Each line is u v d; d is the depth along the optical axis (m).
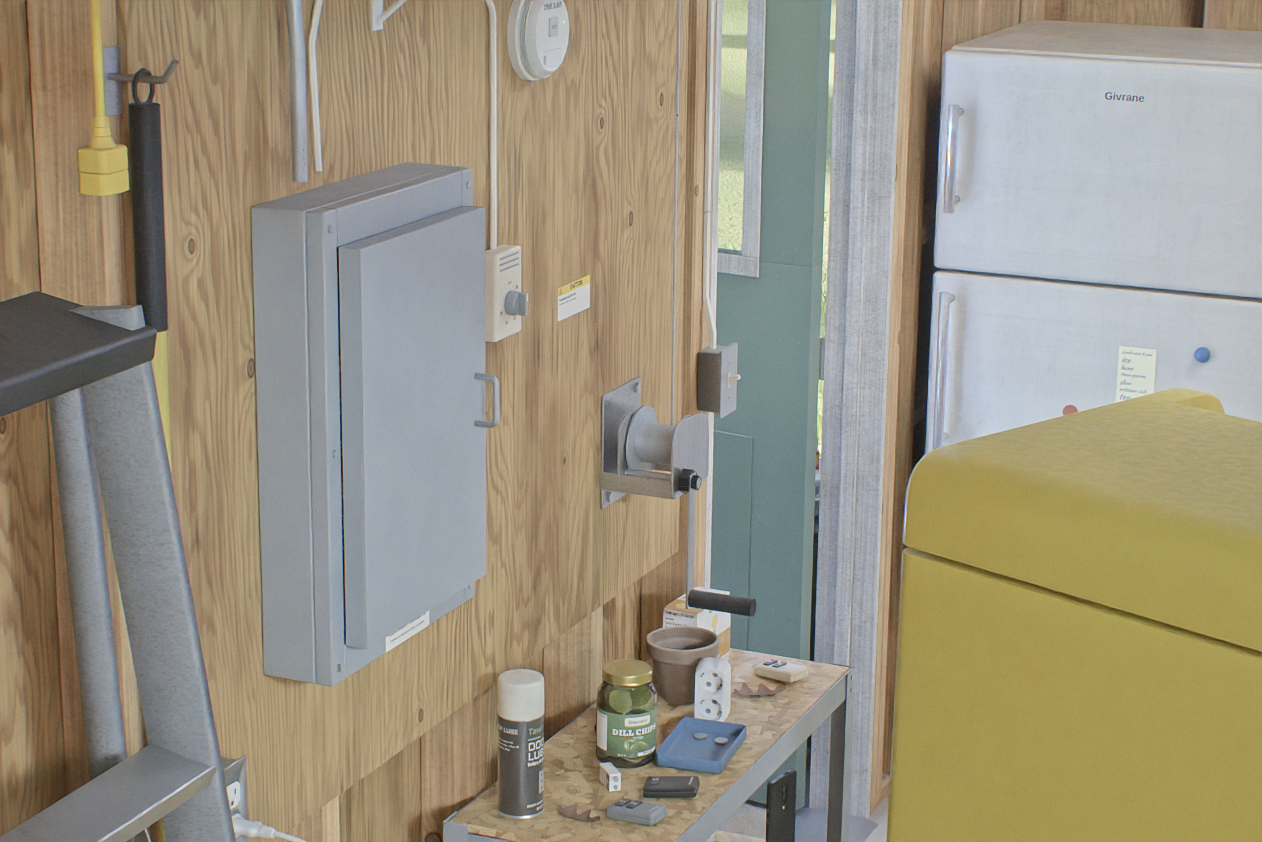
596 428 3.708
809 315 5.049
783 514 5.188
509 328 3.324
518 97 3.335
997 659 3.285
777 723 3.745
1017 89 4.957
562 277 3.533
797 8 4.915
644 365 3.852
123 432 2.395
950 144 4.977
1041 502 3.210
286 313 2.760
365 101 2.957
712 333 4.083
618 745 3.555
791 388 5.111
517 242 3.384
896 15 4.878
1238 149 4.806
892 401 5.145
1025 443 3.410
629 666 3.575
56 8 2.487
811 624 5.642
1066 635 3.195
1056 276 5.016
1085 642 3.175
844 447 5.128
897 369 5.149
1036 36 5.255
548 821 3.388
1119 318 4.981
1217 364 4.922
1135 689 3.129
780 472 5.170
